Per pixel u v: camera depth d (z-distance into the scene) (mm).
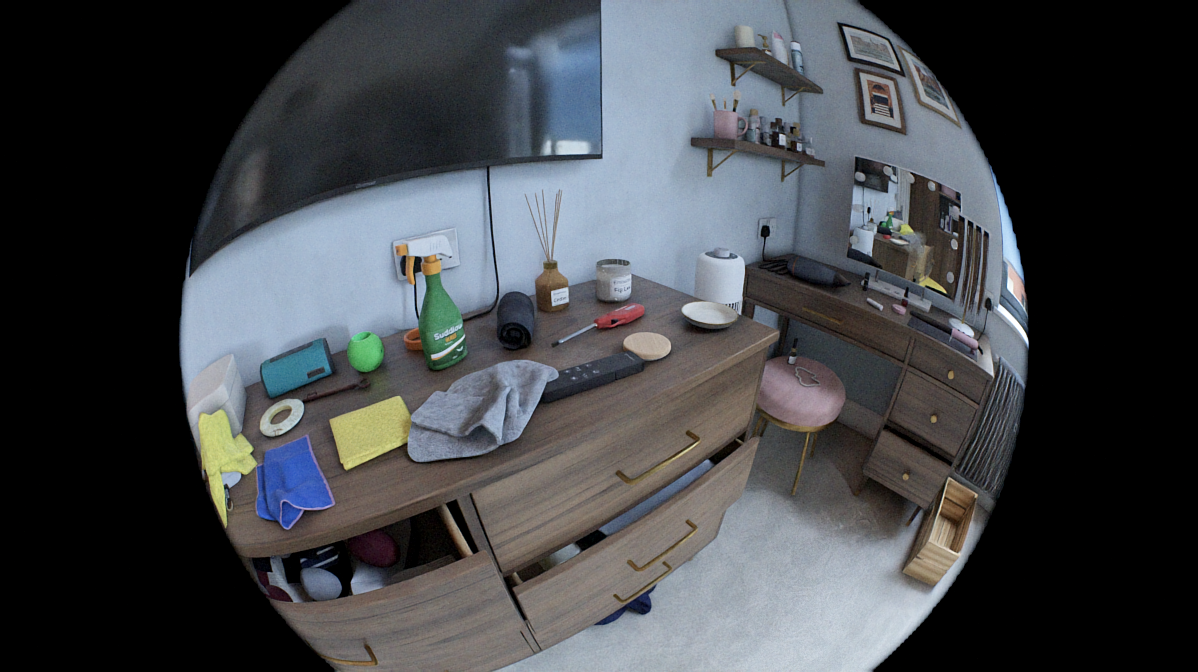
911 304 1155
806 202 1601
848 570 973
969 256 830
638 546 674
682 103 1029
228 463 300
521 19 607
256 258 510
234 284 481
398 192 682
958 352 812
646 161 1036
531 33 639
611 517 650
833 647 686
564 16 656
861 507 1226
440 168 670
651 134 1009
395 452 445
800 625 827
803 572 1022
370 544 414
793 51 1123
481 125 682
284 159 443
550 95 739
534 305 888
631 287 991
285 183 469
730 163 1253
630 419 553
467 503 442
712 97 1013
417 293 791
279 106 361
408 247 528
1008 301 826
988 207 722
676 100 1011
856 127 1228
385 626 280
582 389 576
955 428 844
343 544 494
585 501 582
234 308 496
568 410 538
